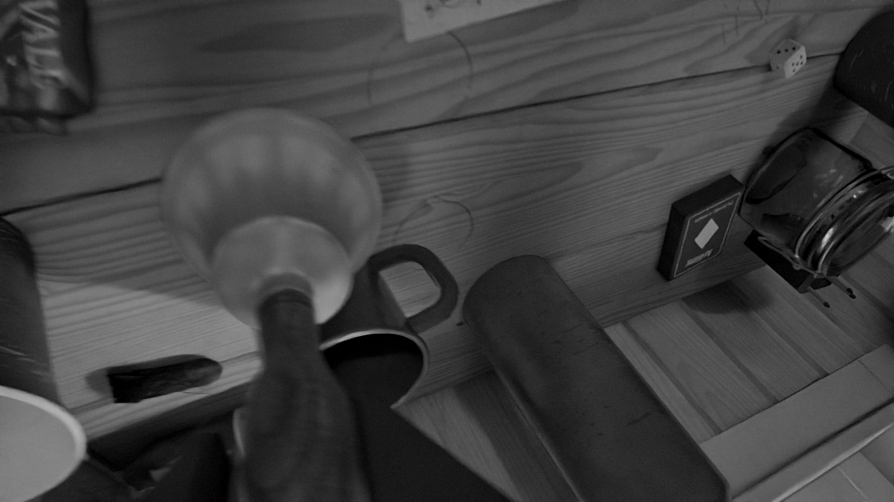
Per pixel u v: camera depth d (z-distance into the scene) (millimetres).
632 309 569
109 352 293
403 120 274
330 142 191
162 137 224
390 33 237
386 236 328
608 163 375
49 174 213
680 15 306
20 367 168
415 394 487
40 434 198
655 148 386
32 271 213
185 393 346
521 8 255
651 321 614
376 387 313
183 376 317
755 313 646
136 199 238
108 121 209
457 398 527
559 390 338
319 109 248
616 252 468
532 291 378
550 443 345
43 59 176
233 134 178
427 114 278
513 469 483
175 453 345
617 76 319
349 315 249
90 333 278
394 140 280
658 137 379
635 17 293
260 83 227
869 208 404
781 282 676
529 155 334
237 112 180
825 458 490
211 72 215
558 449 338
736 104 392
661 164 404
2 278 189
